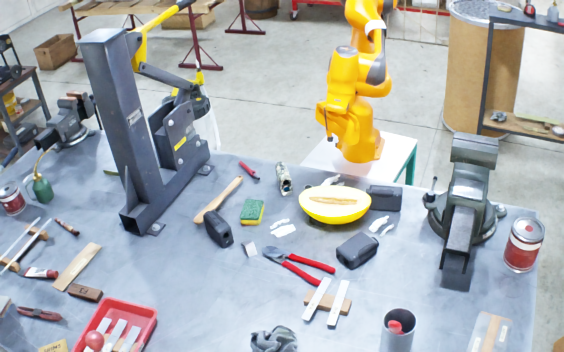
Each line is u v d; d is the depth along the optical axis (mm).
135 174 1492
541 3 5943
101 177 1871
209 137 2890
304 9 5951
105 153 2014
